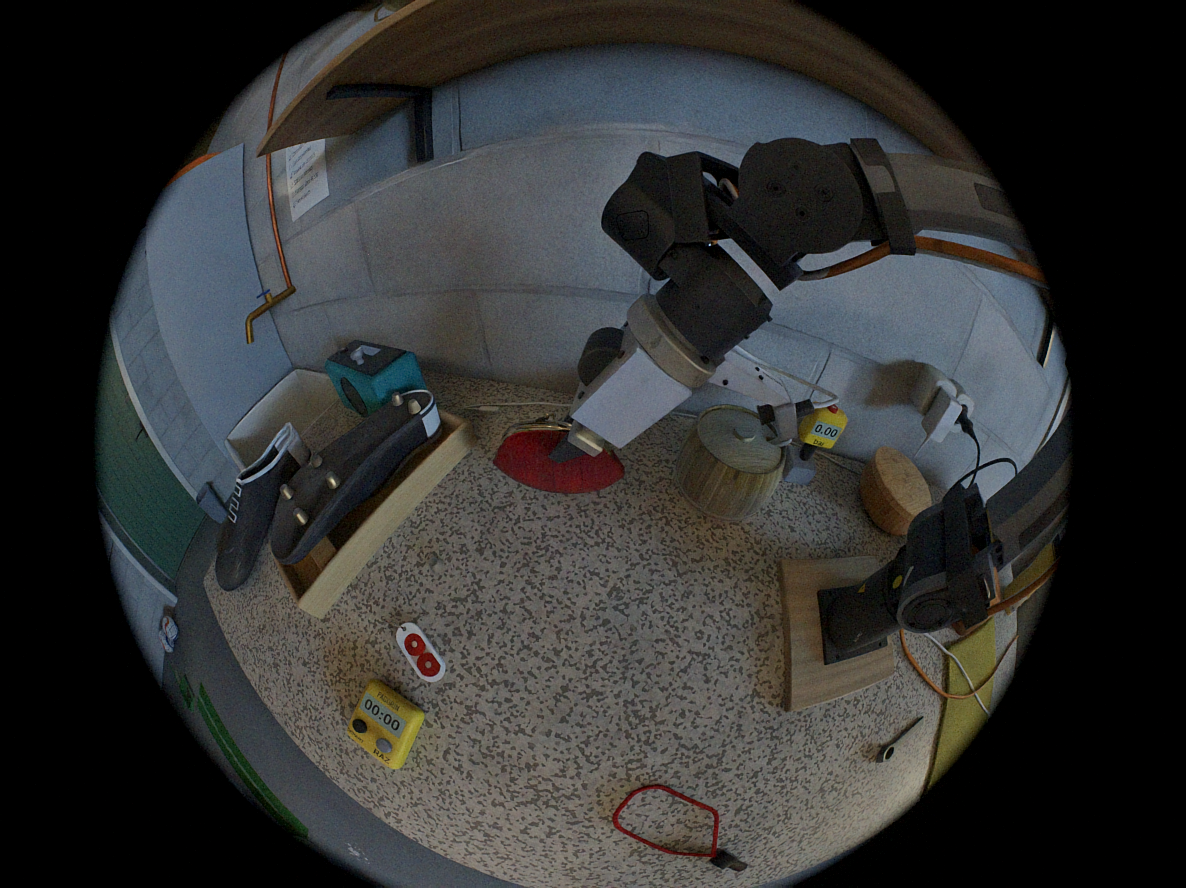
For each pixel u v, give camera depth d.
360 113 0.157
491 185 0.290
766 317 0.147
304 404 0.805
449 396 0.463
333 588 0.218
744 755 0.131
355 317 0.521
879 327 0.246
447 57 0.105
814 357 0.317
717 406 0.319
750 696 0.172
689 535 0.294
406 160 0.266
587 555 0.282
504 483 0.343
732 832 0.067
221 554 0.175
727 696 0.177
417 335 0.508
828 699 0.141
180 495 0.771
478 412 0.433
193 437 0.852
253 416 0.592
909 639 0.153
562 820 0.100
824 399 0.348
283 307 0.574
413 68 0.103
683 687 0.188
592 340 0.205
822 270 0.113
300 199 0.308
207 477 1.004
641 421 0.207
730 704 0.171
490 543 0.289
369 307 0.490
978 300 0.112
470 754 0.142
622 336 0.206
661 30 0.077
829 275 0.110
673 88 0.154
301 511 0.201
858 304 0.244
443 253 0.377
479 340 0.477
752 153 0.077
